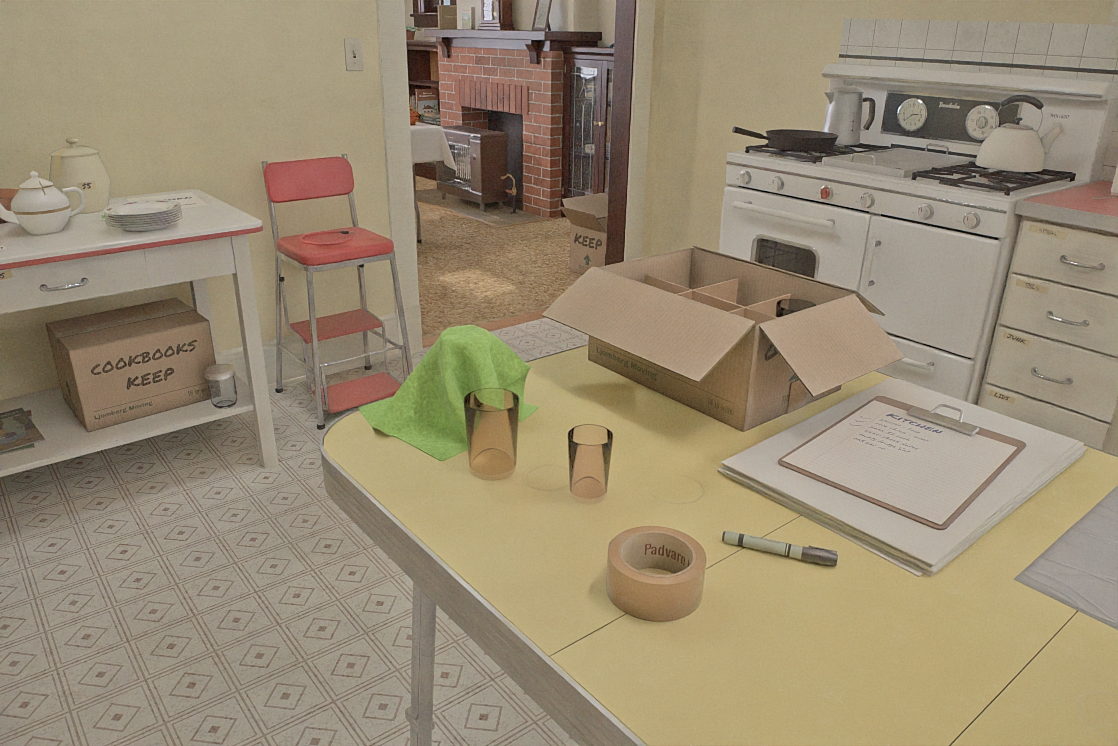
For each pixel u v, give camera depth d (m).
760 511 1.020
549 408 1.286
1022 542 0.962
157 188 2.687
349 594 2.027
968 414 1.240
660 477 1.094
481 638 0.877
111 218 2.116
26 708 1.656
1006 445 1.137
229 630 1.896
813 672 0.763
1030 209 2.180
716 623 0.826
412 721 1.382
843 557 0.932
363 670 1.788
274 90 2.825
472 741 1.613
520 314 4.009
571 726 0.767
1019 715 0.714
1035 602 0.859
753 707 0.722
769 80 3.472
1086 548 0.949
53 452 2.221
